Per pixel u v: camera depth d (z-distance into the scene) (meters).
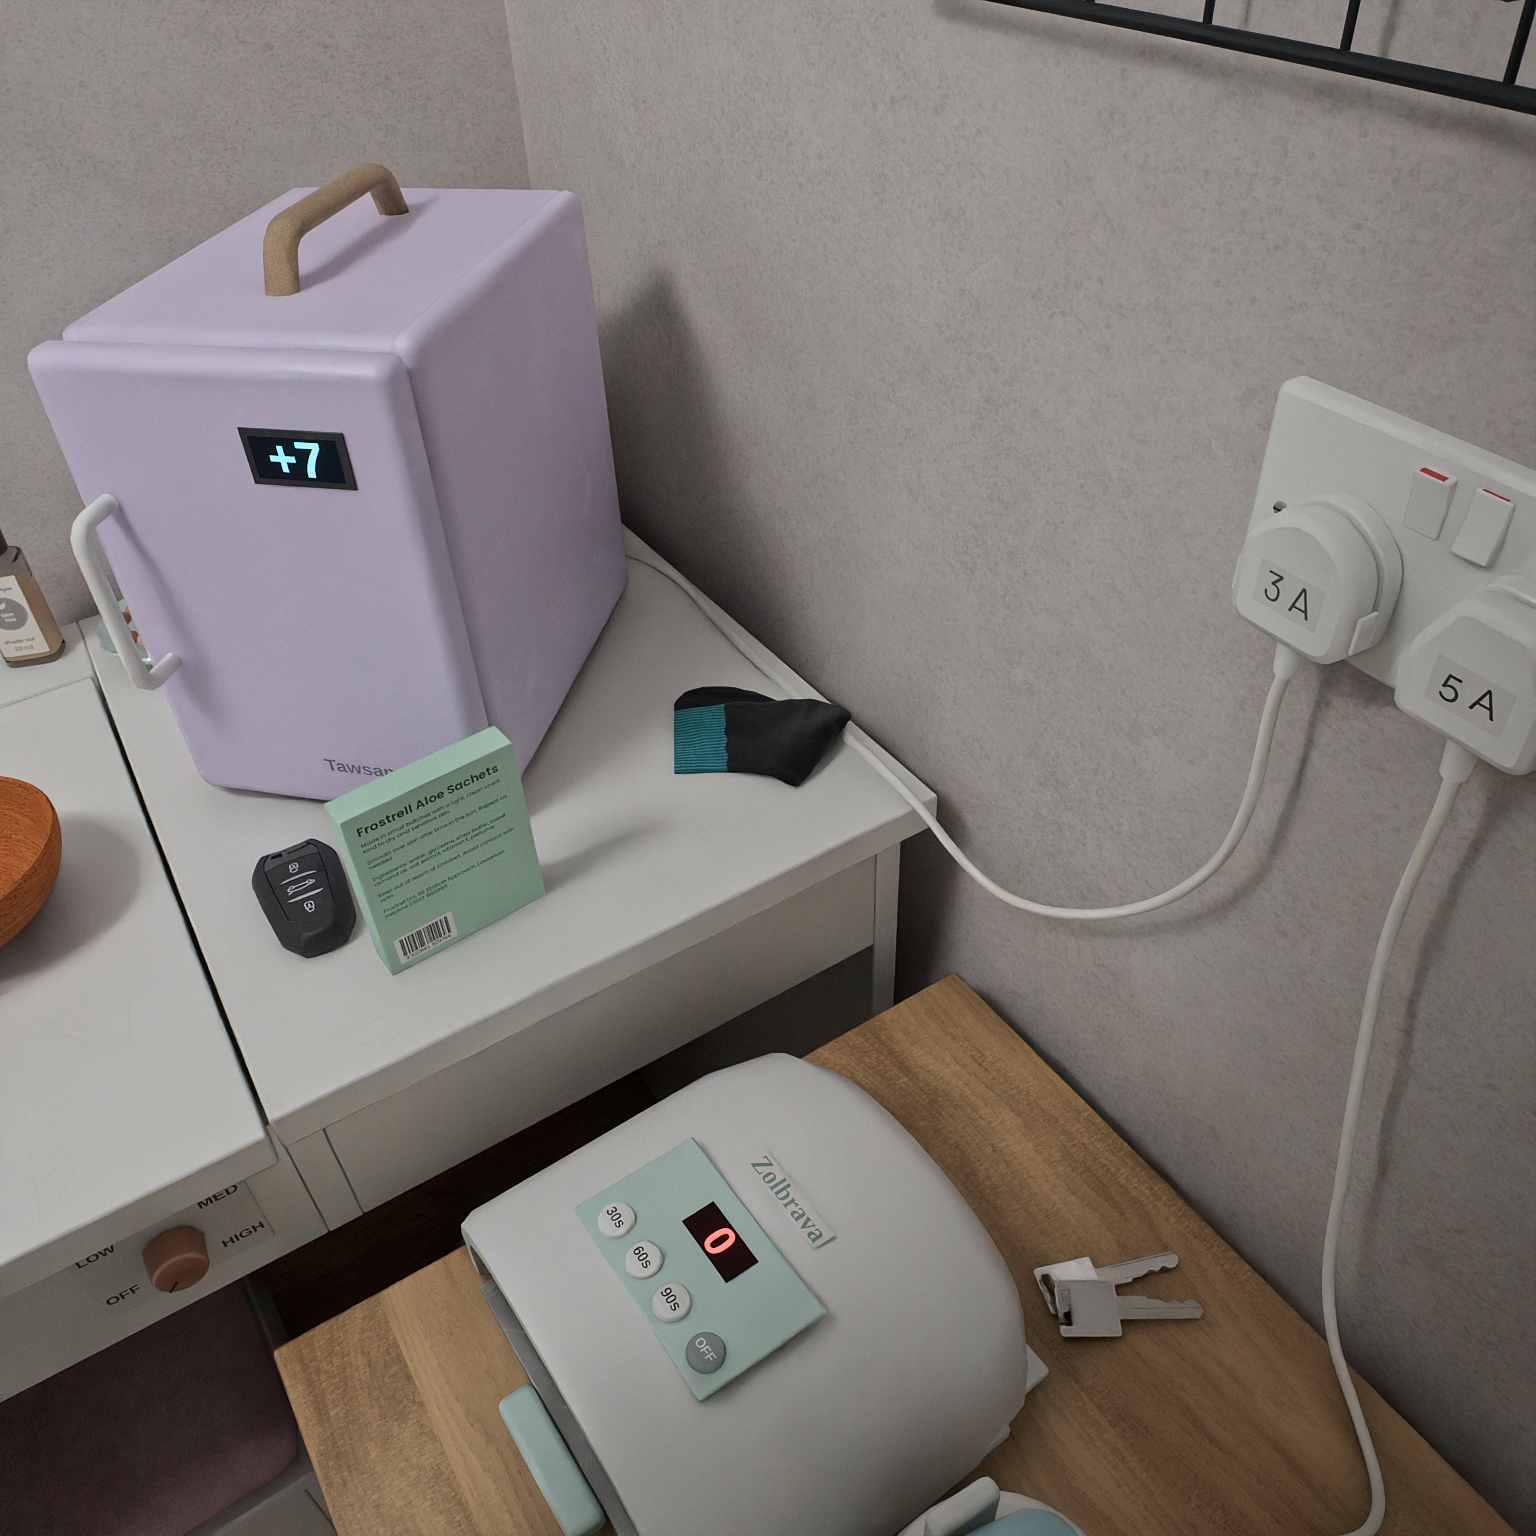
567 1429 0.546
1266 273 0.407
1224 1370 0.557
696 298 0.740
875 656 0.722
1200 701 0.511
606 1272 0.507
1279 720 0.478
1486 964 0.437
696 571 0.892
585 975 0.599
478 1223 0.547
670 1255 0.510
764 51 0.591
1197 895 0.559
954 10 0.478
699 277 0.727
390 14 0.773
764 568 0.799
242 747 0.663
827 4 0.539
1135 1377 0.557
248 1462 0.726
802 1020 0.917
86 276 0.759
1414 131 0.348
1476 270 0.348
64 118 0.709
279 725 0.646
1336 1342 0.544
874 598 0.699
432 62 0.802
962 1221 0.536
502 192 0.676
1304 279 0.396
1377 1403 0.542
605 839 0.664
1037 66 0.455
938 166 0.521
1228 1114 0.600
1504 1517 0.535
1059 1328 0.569
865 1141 0.553
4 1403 0.747
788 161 0.609
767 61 0.592
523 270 0.613
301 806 0.693
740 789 0.690
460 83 0.818
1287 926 0.517
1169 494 0.482
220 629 0.610
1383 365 0.384
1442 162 0.344
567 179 0.827
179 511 0.567
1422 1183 0.505
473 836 0.583
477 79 0.823
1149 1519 0.512
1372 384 0.390
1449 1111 0.478
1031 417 0.532
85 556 0.558
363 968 0.601
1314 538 0.392
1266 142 0.389
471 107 0.830
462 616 0.594
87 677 0.800
